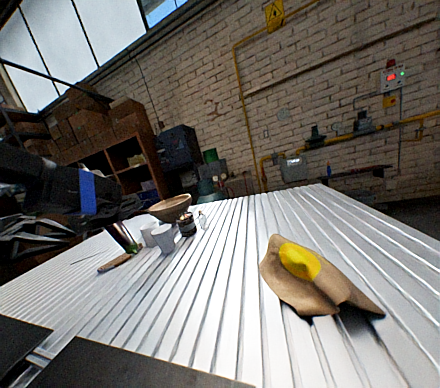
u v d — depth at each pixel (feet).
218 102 6.650
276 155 6.129
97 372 0.736
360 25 4.783
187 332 0.875
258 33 5.367
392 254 0.988
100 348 0.847
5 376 0.907
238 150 7.039
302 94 5.750
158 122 7.555
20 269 7.306
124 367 0.725
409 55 4.690
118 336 0.971
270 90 5.978
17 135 8.330
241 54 5.879
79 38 7.696
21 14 8.091
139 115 7.112
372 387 0.524
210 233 1.996
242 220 2.106
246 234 1.790
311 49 5.286
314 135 5.578
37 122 9.712
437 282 0.764
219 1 5.552
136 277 1.521
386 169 5.762
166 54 6.622
